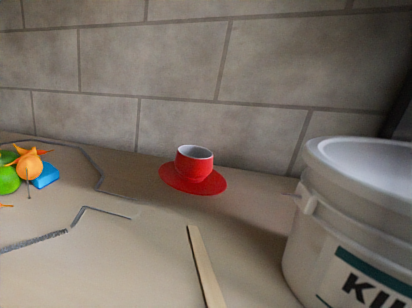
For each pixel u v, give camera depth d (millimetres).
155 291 293
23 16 703
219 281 305
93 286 300
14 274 317
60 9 649
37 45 718
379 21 417
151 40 582
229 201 465
